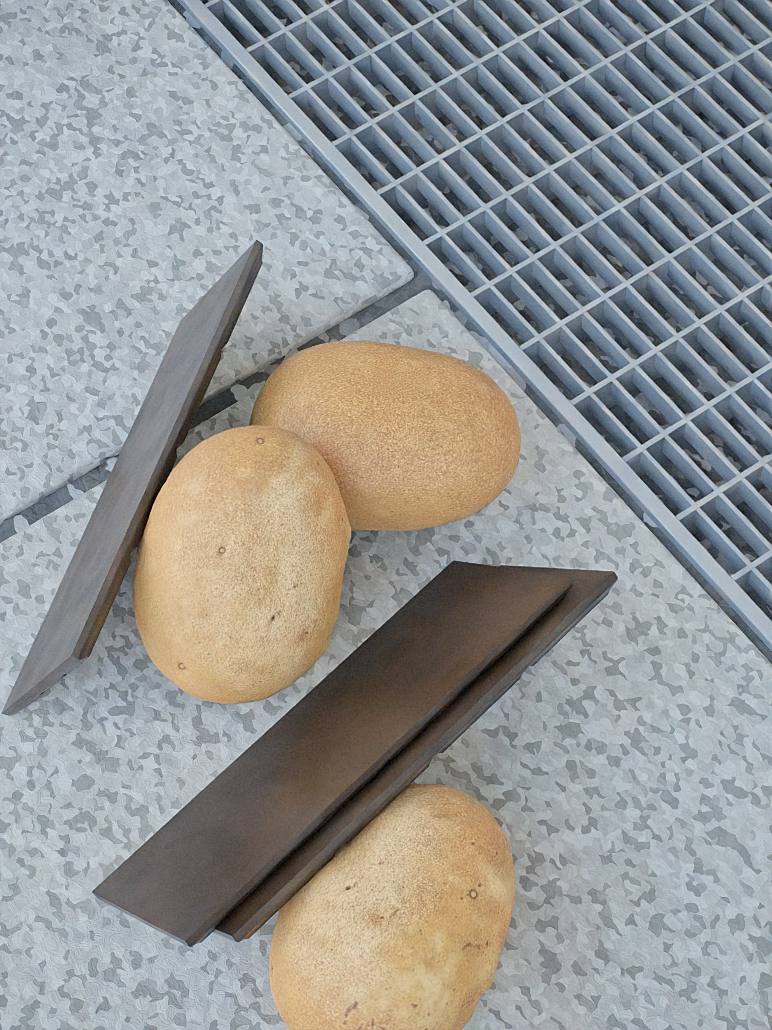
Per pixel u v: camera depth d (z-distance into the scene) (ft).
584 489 2.680
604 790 2.484
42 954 2.398
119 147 2.955
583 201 2.980
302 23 3.063
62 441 2.725
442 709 2.357
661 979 2.374
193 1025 2.356
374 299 2.836
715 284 2.858
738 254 2.932
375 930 2.201
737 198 2.912
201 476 2.381
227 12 3.097
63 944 2.403
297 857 2.279
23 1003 2.371
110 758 2.512
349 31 3.053
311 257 2.860
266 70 3.089
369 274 2.845
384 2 3.079
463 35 3.089
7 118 2.983
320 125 3.053
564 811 2.472
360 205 2.918
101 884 2.432
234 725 2.530
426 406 2.529
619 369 2.844
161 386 2.688
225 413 2.742
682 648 2.571
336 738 2.412
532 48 3.071
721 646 2.571
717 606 2.599
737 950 2.389
